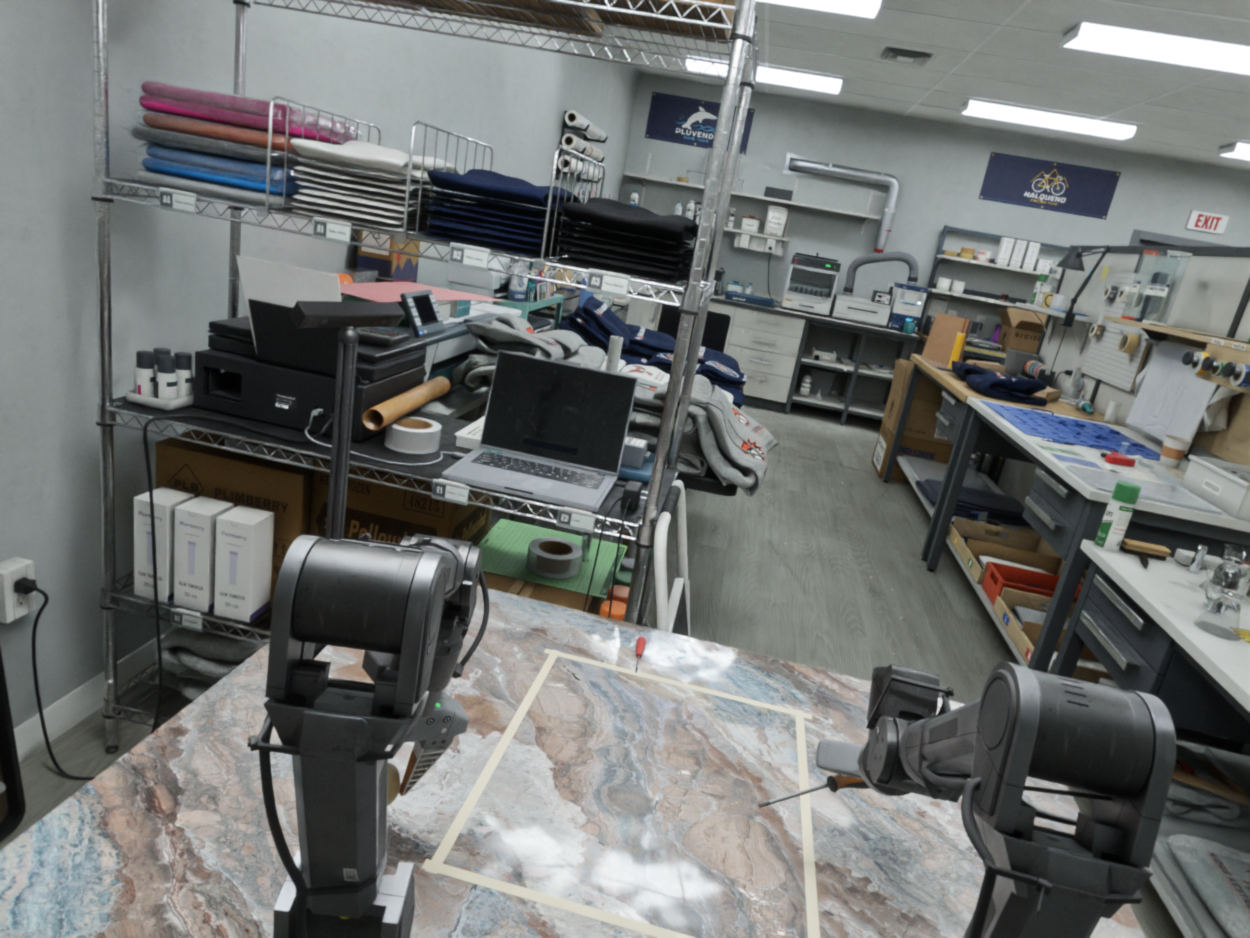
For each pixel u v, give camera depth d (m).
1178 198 6.903
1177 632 1.850
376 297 2.362
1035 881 0.419
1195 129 5.616
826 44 5.130
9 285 1.588
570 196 1.648
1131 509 2.296
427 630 0.446
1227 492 2.453
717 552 3.831
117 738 1.939
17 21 1.491
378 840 0.504
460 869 0.856
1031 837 0.441
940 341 5.196
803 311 7.151
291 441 1.666
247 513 1.774
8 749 1.648
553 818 0.951
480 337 2.638
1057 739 0.429
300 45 2.339
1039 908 0.400
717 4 1.304
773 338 7.099
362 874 0.505
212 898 0.773
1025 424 3.361
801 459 5.802
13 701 1.813
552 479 1.685
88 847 0.803
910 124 7.076
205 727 0.996
